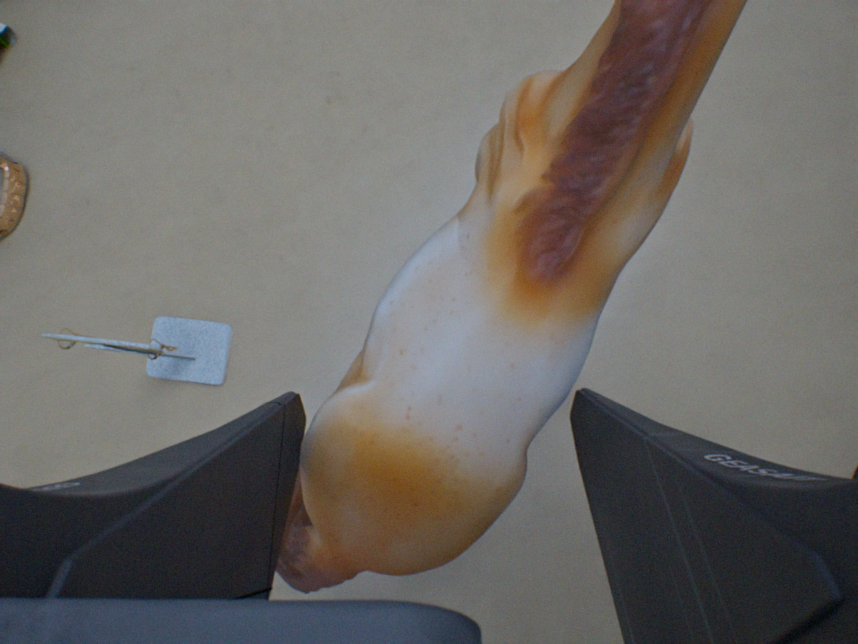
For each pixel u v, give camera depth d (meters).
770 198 0.410
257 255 0.404
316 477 0.137
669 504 0.092
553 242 0.111
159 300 0.400
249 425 0.113
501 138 0.127
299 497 0.196
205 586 0.092
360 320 0.398
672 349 0.396
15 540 0.053
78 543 0.062
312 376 0.393
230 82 0.420
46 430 0.388
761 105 0.418
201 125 0.416
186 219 0.407
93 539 0.065
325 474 0.134
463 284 0.126
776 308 0.399
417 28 0.426
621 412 0.118
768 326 0.398
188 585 0.086
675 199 0.409
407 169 0.412
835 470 0.386
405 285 0.136
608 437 0.121
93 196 0.409
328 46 0.424
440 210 0.408
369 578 0.377
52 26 0.426
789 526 0.064
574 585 0.376
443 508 0.128
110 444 0.387
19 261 0.403
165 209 0.408
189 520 0.086
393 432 0.124
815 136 0.416
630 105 0.091
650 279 0.402
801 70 0.422
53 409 0.390
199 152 0.413
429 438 0.124
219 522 0.097
